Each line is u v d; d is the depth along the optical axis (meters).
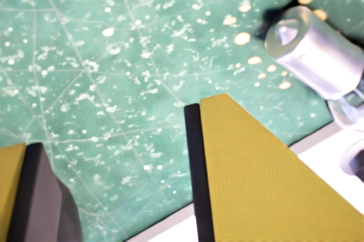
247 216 0.078
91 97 0.247
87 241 0.294
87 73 0.240
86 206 0.281
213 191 0.083
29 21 0.223
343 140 0.276
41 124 0.251
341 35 0.240
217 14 0.236
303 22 0.230
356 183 0.294
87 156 0.264
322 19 0.245
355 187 0.295
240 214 0.078
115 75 0.243
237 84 0.256
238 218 0.078
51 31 0.227
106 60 0.239
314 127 0.278
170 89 0.252
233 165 0.087
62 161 0.263
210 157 0.090
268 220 0.076
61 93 0.244
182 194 0.287
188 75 0.249
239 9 0.236
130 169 0.273
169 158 0.273
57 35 0.229
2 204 0.093
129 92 0.249
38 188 0.099
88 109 0.250
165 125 0.262
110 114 0.254
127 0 0.226
